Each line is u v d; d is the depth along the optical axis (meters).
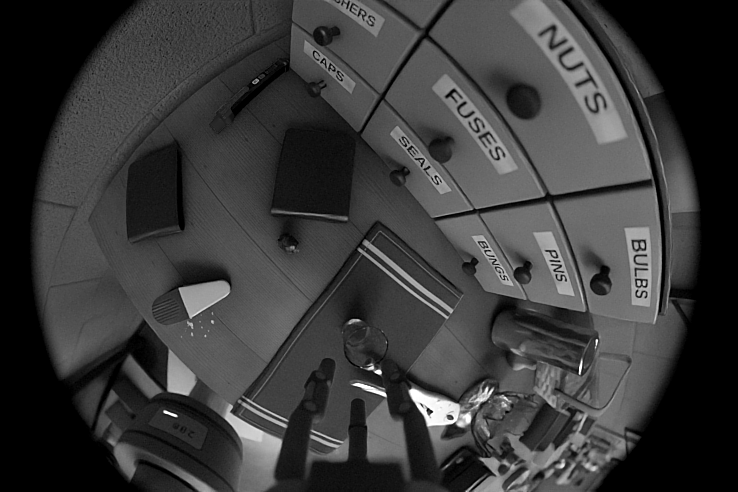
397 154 0.269
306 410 0.127
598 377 0.481
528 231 0.189
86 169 0.164
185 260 0.247
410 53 0.149
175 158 0.226
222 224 0.262
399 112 0.208
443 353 0.345
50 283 0.146
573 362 0.201
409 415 0.125
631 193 0.078
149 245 0.230
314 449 0.280
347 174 0.286
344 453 0.299
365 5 0.120
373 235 0.311
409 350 0.326
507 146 0.146
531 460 0.491
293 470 0.076
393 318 0.319
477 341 0.365
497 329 0.348
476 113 0.146
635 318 0.110
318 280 0.295
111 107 0.146
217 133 0.256
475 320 0.362
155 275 0.232
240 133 0.266
